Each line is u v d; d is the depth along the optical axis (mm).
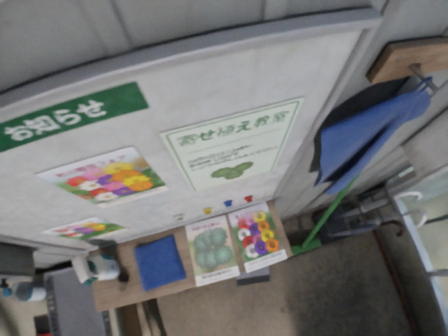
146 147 349
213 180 554
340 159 524
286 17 236
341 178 643
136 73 216
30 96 200
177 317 1634
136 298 785
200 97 285
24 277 629
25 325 960
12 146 255
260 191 782
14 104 198
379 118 391
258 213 886
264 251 838
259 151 478
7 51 175
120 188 448
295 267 1750
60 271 1025
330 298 1667
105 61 212
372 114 382
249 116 350
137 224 718
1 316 964
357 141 453
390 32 292
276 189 819
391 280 1698
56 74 216
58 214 477
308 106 376
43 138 262
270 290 1695
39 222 486
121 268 820
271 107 346
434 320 1376
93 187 411
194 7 201
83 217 535
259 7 218
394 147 851
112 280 805
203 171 488
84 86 210
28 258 661
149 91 252
